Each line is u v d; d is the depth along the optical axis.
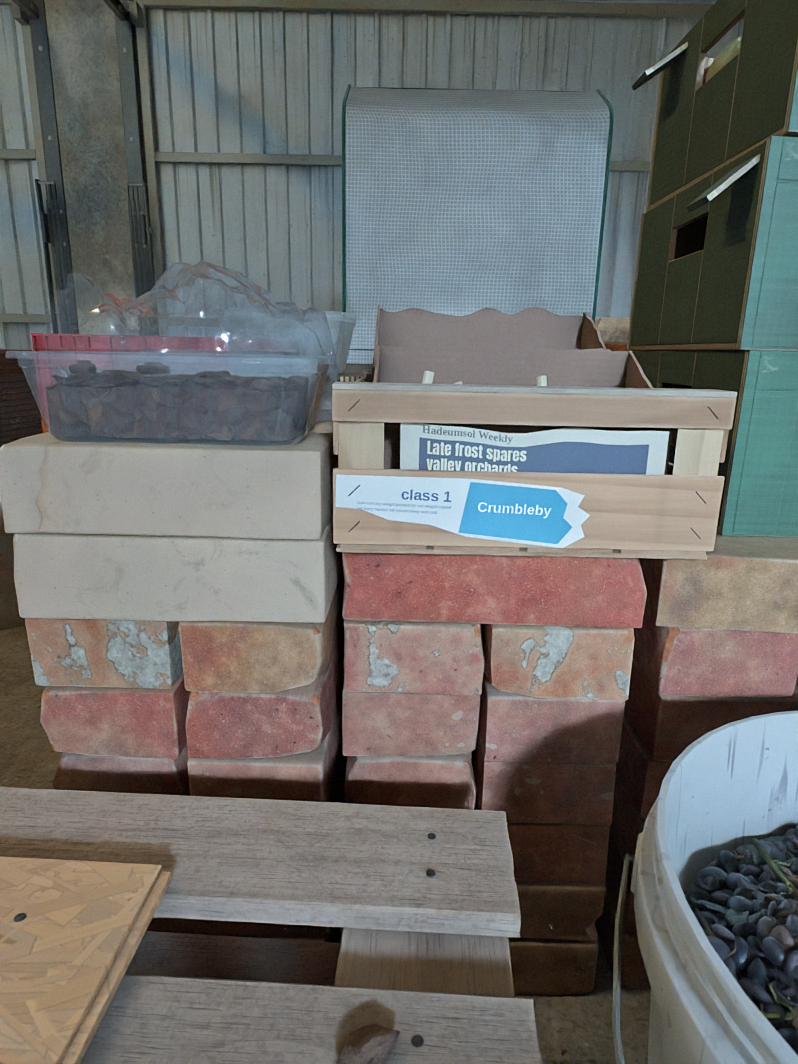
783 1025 0.324
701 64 0.654
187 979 0.359
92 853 0.446
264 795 0.578
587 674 0.548
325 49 2.953
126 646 0.546
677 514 0.500
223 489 0.510
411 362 0.640
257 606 0.533
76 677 0.554
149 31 2.941
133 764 0.576
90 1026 0.321
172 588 0.528
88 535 0.521
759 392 0.548
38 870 0.410
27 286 3.229
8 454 0.503
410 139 1.499
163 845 0.454
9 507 0.514
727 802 0.460
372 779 0.582
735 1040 0.263
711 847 0.459
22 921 0.373
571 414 0.480
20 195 3.121
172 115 3.027
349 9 2.874
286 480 0.507
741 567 0.526
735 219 0.561
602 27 2.921
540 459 0.497
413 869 0.438
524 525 0.502
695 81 0.659
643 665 0.602
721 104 0.604
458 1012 0.345
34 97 2.967
